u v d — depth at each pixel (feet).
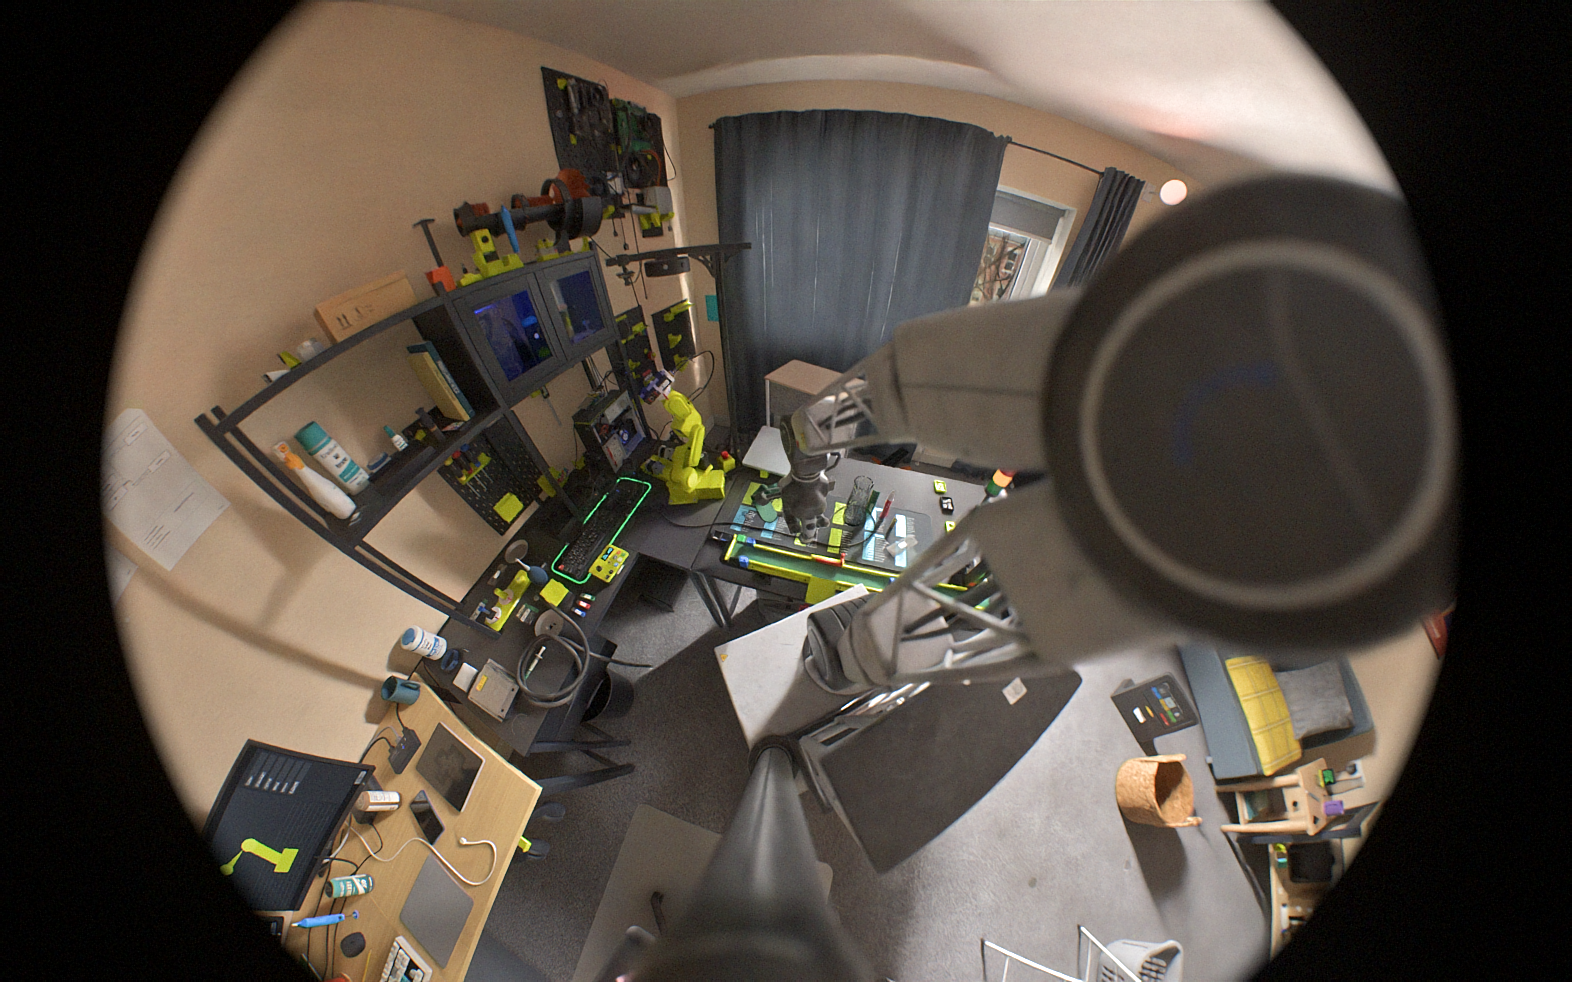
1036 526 0.307
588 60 1.768
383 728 1.335
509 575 2.836
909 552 3.281
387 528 1.705
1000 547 0.368
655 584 5.123
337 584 1.229
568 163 2.385
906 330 0.500
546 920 1.442
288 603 0.805
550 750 1.970
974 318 0.351
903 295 4.965
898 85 2.705
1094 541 0.217
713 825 2.774
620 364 3.579
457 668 2.000
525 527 3.343
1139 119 1.394
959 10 1.060
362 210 0.854
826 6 1.332
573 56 1.592
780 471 3.989
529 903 1.540
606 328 3.168
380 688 1.468
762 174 4.002
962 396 0.408
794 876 0.184
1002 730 0.653
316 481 0.927
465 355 1.767
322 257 0.733
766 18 1.543
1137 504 0.169
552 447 3.710
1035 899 1.641
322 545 1.124
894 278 4.857
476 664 2.078
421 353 1.512
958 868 2.211
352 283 1.021
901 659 0.842
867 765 0.628
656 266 2.071
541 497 3.656
